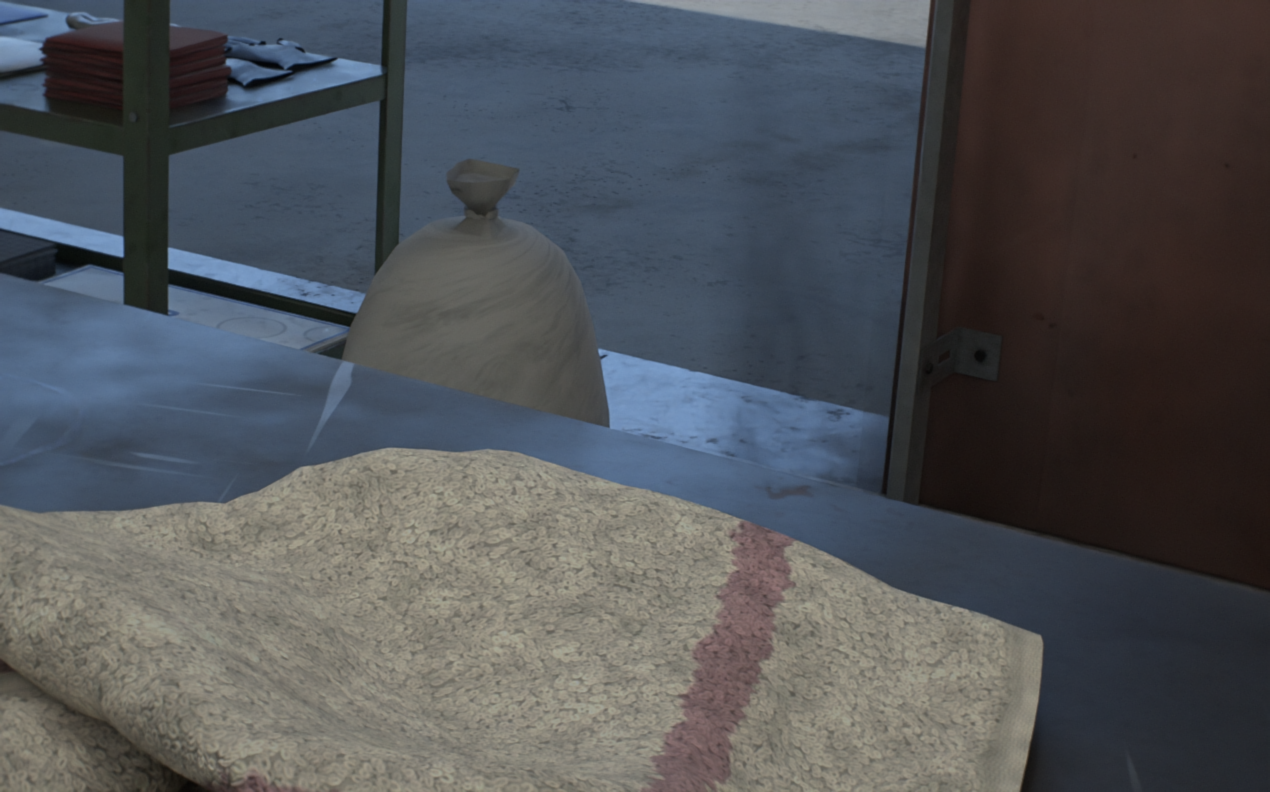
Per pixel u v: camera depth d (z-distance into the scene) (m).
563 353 2.676
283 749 0.346
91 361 0.633
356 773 0.343
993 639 0.459
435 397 0.622
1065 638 0.498
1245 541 2.841
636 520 0.476
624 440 0.599
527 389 2.648
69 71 2.721
